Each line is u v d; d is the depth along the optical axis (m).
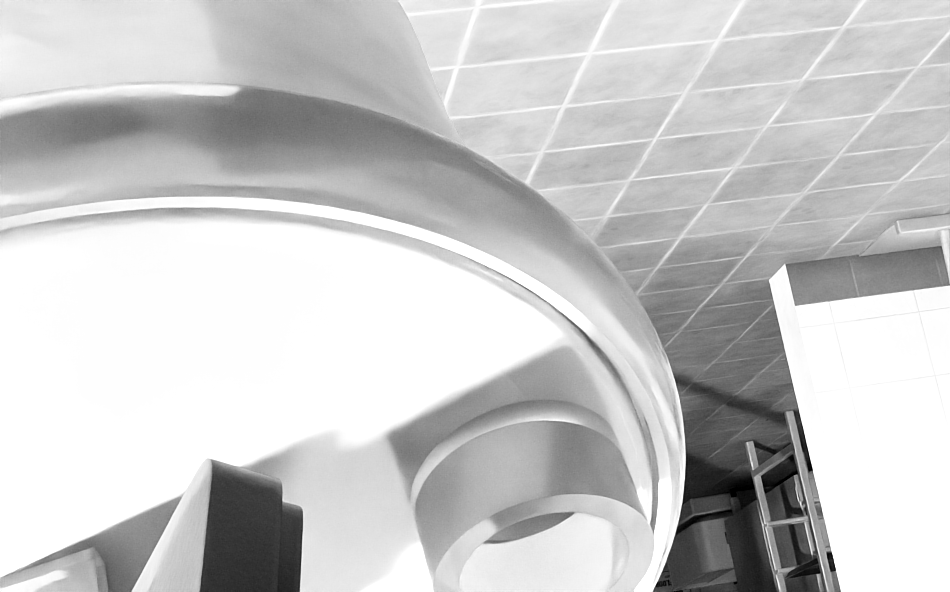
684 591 7.878
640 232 3.677
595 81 2.855
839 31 2.830
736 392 5.414
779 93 3.048
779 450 6.564
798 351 4.093
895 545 3.948
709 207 3.595
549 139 3.069
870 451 4.003
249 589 0.116
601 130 3.071
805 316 4.074
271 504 0.122
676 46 2.775
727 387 5.320
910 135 3.380
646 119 3.057
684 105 3.025
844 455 3.992
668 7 2.630
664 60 2.821
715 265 4.015
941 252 4.167
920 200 3.803
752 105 3.081
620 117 3.027
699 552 7.282
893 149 3.443
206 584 0.114
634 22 2.660
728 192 3.523
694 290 4.190
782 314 4.161
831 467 3.988
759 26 2.756
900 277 4.134
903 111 3.244
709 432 5.973
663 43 2.755
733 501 7.229
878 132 3.332
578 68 2.792
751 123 3.166
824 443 4.010
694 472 6.709
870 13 2.782
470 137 2.996
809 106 3.134
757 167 3.406
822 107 3.150
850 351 4.065
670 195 3.478
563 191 3.345
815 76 3.000
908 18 2.828
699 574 7.309
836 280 4.110
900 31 2.874
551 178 3.263
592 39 2.694
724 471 6.808
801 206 3.696
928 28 2.883
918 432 4.031
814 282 4.101
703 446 6.209
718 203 3.580
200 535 0.119
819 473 4.063
